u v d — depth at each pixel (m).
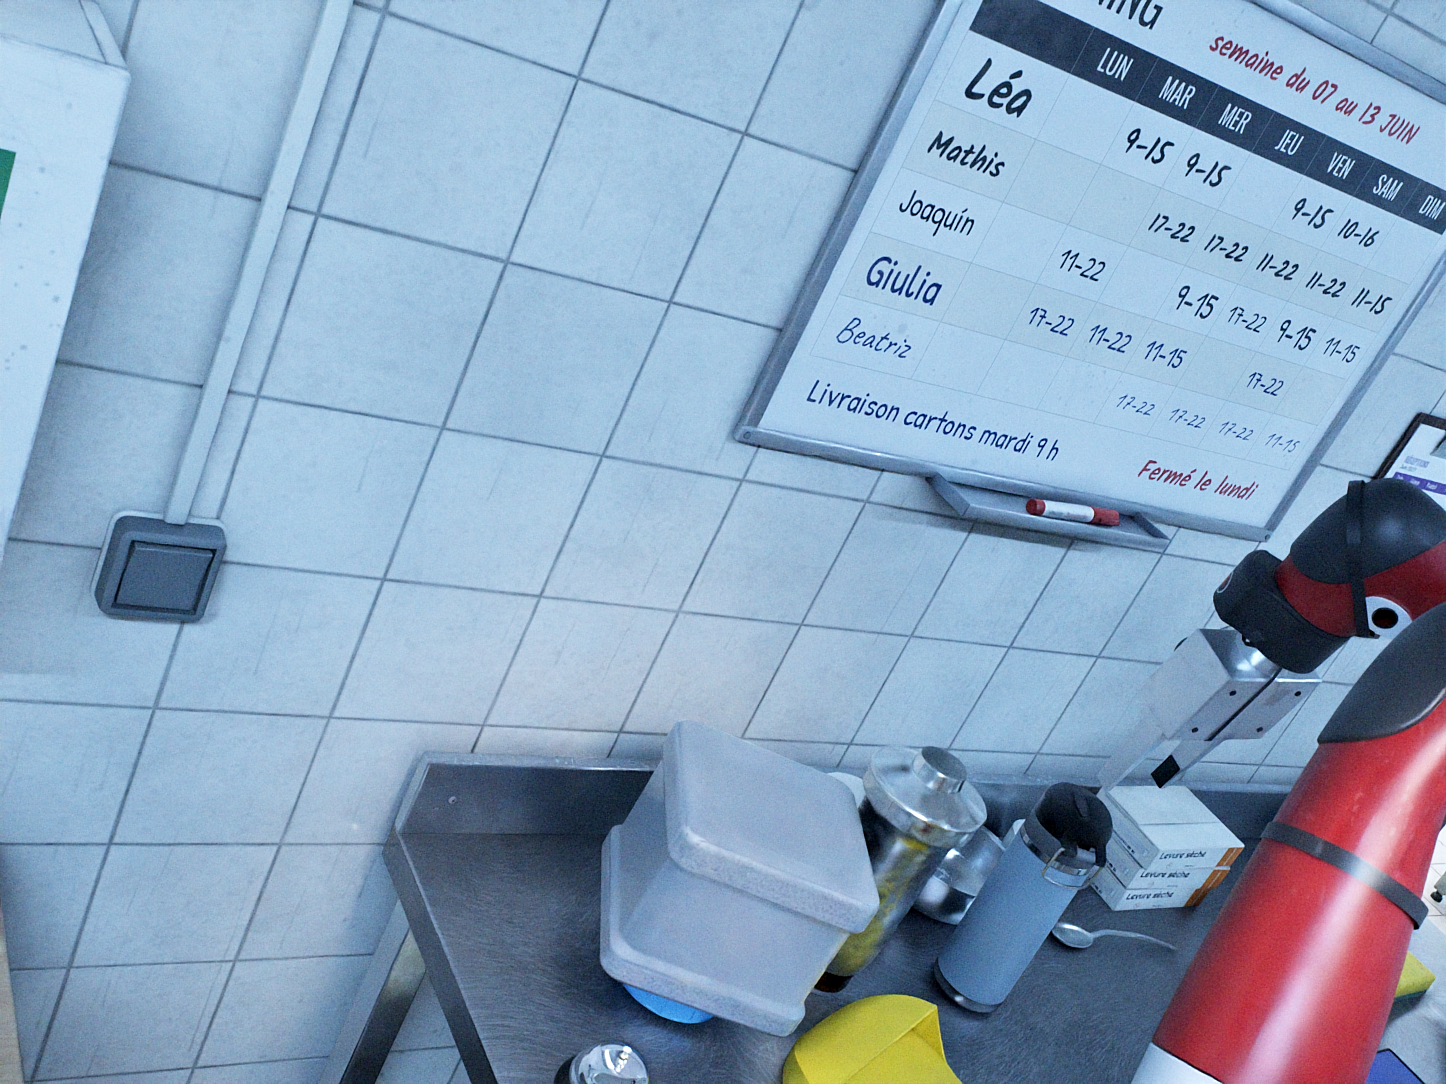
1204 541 1.804
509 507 1.324
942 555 1.611
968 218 1.361
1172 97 1.387
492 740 1.473
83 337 1.075
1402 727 0.820
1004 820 1.897
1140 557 1.767
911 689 1.716
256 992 1.524
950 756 1.440
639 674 1.511
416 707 1.406
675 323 1.292
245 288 1.095
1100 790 1.911
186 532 1.176
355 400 1.199
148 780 1.318
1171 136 1.413
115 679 1.246
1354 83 1.479
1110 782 1.420
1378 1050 1.833
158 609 1.201
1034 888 1.508
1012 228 1.391
